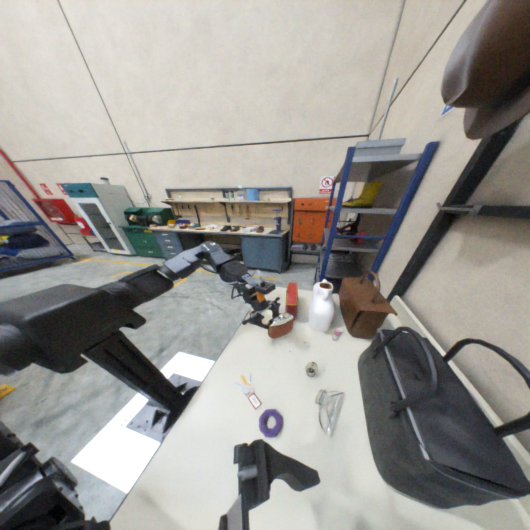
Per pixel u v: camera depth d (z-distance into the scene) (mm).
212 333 1504
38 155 3187
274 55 1770
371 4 1468
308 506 262
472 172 454
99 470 493
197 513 255
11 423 887
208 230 2607
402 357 330
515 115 274
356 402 398
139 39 1934
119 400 993
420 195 736
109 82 2245
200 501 265
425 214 680
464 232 487
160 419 598
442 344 499
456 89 300
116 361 386
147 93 2220
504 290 365
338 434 343
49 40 2128
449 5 755
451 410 246
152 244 3240
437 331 525
